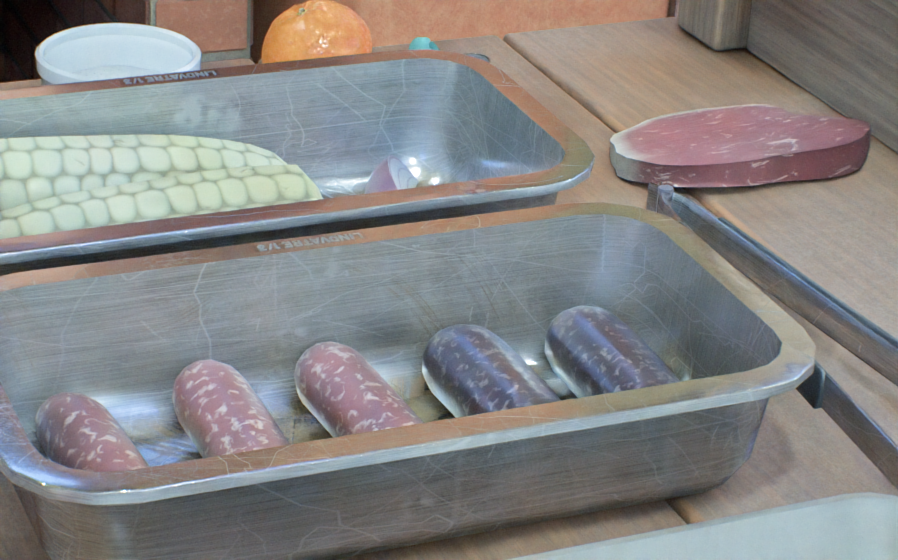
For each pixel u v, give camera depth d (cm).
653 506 92.8
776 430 98.9
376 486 85.4
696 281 98.3
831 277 112.6
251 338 97.5
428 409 98.7
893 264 114.4
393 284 99.4
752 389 88.5
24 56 273.1
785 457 96.9
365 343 99.8
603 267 102.8
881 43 126.8
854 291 111.4
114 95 112.2
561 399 100.1
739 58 139.1
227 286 96.3
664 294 100.8
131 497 79.6
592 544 85.6
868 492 90.0
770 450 97.3
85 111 111.9
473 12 220.8
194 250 96.6
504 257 101.1
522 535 90.4
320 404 94.2
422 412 98.4
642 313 102.3
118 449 88.3
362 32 127.7
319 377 94.6
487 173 116.0
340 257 98.0
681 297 99.5
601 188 120.7
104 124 112.5
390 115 118.5
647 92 133.3
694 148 122.0
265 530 84.4
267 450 82.4
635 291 102.5
